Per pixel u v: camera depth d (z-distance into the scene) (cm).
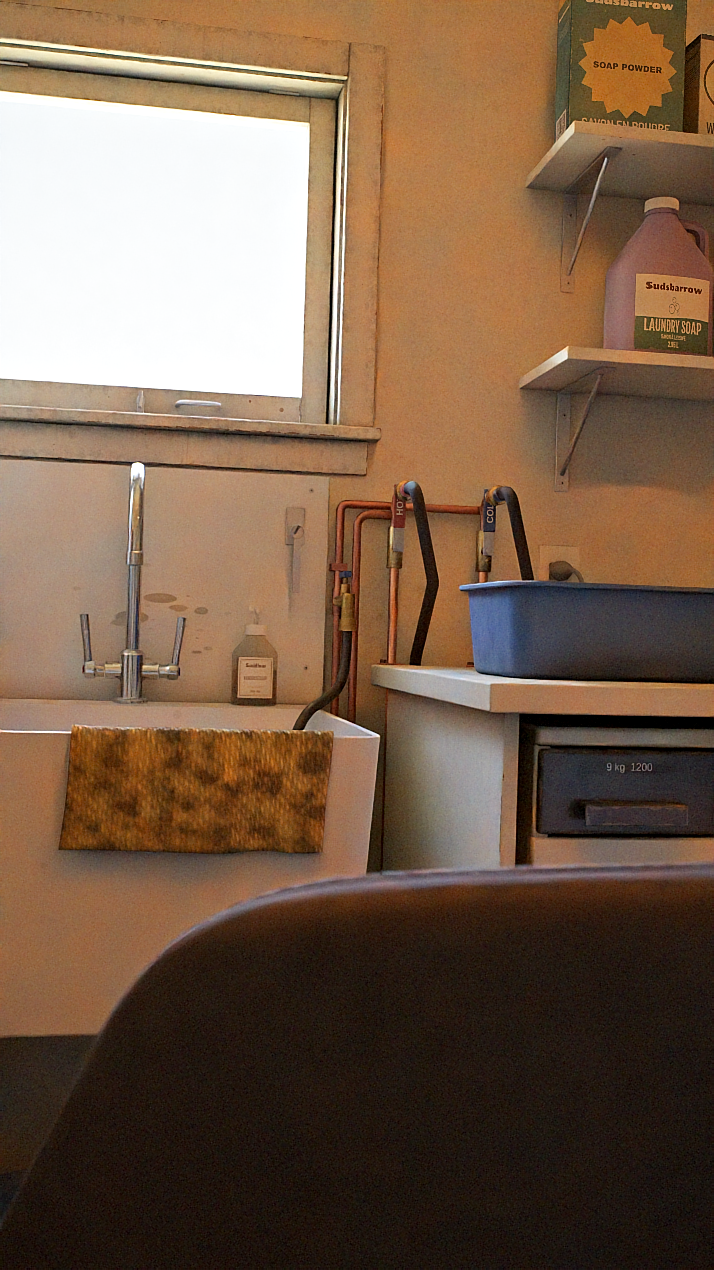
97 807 130.0
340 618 195.5
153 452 191.4
